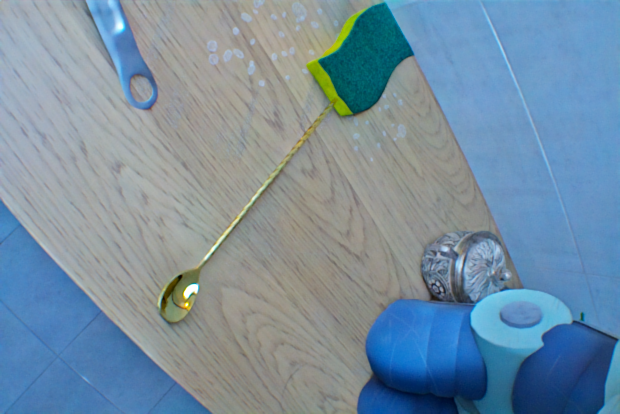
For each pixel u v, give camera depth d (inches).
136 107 14.18
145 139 14.48
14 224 40.68
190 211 15.55
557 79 17.45
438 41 19.99
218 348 16.40
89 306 45.51
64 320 43.98
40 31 12.20
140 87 14.24
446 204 23.18
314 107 18.24
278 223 17.60
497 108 20.50
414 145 21.62
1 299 40.14
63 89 12.81
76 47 12.91
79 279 13.47
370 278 20.46
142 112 14.35
